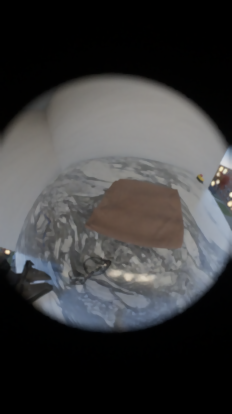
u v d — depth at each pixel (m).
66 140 0.587
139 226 0.164
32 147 0.267
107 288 0.069
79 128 0.429
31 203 0.613
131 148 0.550
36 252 0.115
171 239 0.116
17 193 0.293
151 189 0.231
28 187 0.505
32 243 0.141
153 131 0.295
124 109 0.171
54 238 0.174
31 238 0.161
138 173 0.334
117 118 0.290
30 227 0.212
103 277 0.096
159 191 0.220
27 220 0.263
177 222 0.136
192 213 0.137
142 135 0.388
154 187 0.231
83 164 0.606
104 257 0.135
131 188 0.254
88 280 0.087
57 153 0.806
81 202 0.263
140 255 0.124
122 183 0.278
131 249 0.139
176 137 0.200
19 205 0.350
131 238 0.145
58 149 0.731
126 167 0.395
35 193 0.679
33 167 0.487
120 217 0.189
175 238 0.111
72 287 0.057
